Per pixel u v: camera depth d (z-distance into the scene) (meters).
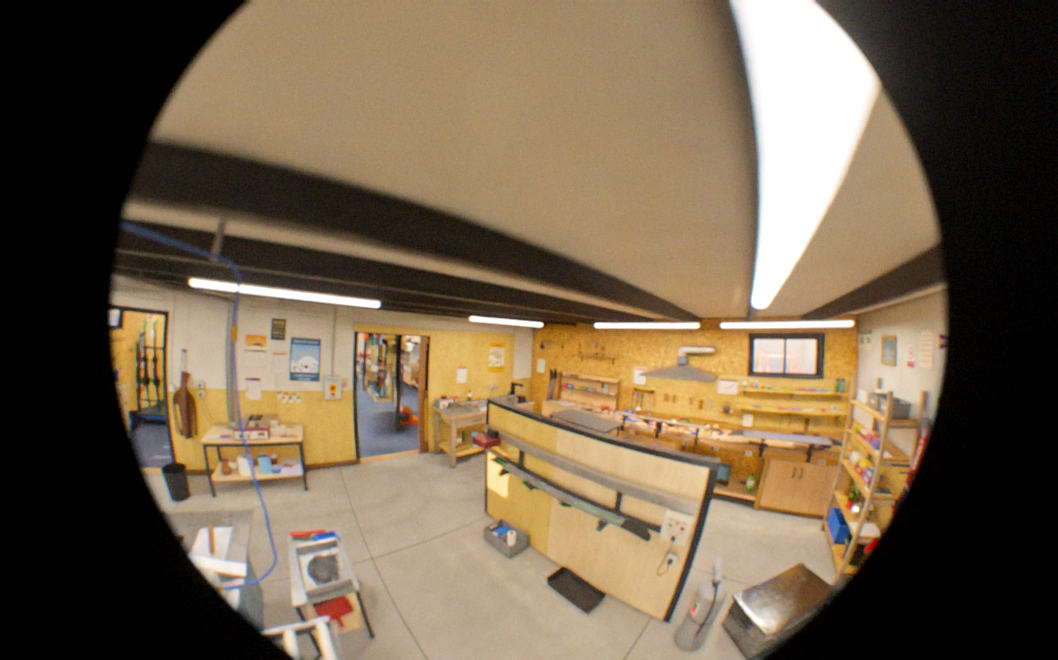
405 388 8.664
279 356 2.665
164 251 0.521
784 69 0.081
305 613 0.847
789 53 0.069
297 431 2.513
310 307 3.010
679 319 2.636
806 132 0.111
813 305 1.769
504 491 2.483
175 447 1.448
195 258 0.634
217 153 0.298
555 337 5.709
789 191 0.185
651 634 1.013
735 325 2.465
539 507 2.125
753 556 1.494
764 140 0.163
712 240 0.776
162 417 1.980
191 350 1.797
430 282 1.514
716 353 3.413
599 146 0.420
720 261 0.979
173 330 1.628
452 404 3.936
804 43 0.057
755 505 2.194
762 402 2.813
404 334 4.031
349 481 2.767
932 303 0.699
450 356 4.549
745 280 1.232
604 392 4.600
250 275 1.273
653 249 0.942
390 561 1.651
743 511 2.226
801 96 0.088
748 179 0.421
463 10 0.182
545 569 1.803
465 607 1.317
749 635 0.682
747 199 0.494
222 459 1.710
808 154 0.129
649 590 1.265
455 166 0.502
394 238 0.625
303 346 2.916
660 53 0.217
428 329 4.269
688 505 1.222
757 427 2.786
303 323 2.933
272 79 0.206
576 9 0.179
